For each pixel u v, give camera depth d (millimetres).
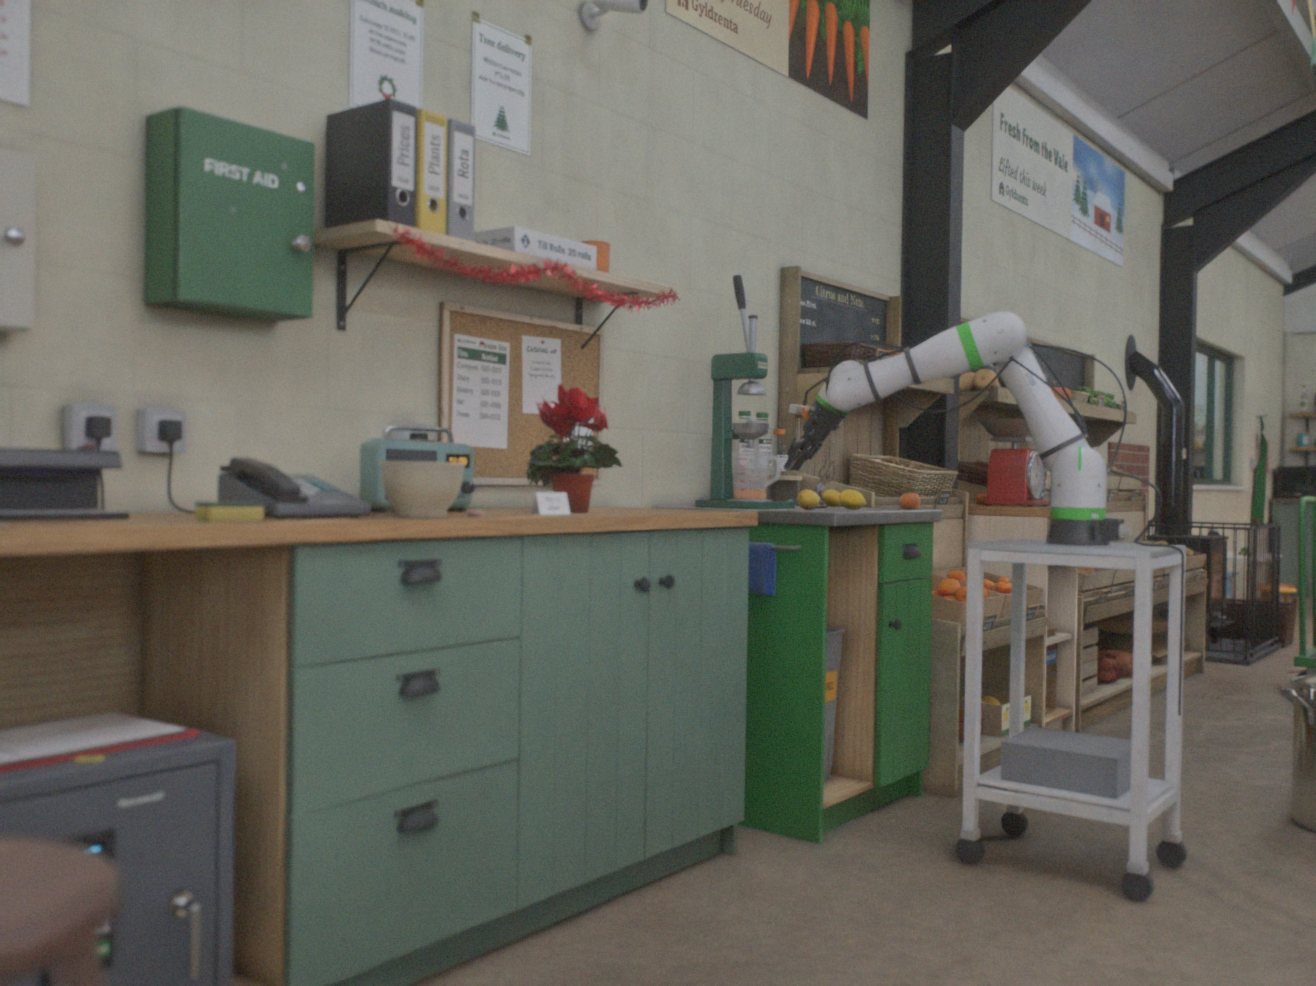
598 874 2638
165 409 2276
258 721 2038
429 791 2237
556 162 3191
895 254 4807
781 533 3296
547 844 2502
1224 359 9858
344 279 2639
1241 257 9879
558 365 3189
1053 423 3205
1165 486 7242
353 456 2676
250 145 2313
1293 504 10830
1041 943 2546
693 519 2864
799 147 4192
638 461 3500
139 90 2259
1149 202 7689
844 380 3204
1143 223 7591
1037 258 6091
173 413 2289
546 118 3156
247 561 2058
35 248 2112
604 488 3378
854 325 4499
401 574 2172
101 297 2209
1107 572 4909
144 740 1875
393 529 2129
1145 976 2384
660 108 3549
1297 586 10810
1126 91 6660
